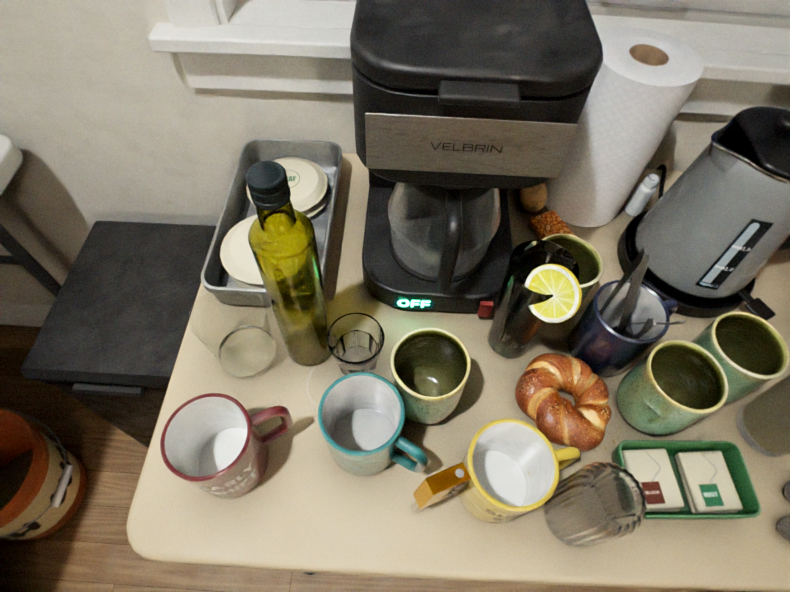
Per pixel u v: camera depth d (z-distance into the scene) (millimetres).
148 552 461
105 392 757
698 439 533
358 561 461
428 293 580
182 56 681
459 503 492
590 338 531
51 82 738
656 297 521
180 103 763
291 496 492
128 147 844
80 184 928
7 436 1113
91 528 1133
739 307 632
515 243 683
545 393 527
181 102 761
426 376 558
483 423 539
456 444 525
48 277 988
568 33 368
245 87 720
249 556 461
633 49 555
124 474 1203
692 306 604
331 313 613
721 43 656
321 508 486
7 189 947
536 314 465
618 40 556
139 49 688
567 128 373
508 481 498
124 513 1153
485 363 579
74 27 663
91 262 870
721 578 458
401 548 468
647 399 479
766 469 516
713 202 519
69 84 740
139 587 1070
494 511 423
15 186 939
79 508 1156
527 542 473
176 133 814
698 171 530
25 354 1376
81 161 877
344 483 500
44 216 1014
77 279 849
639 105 531
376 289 597
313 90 720
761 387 570
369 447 514
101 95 756
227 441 514
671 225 575
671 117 553
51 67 716
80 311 813
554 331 606
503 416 544
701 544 475
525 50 353
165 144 835
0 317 1389
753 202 489
